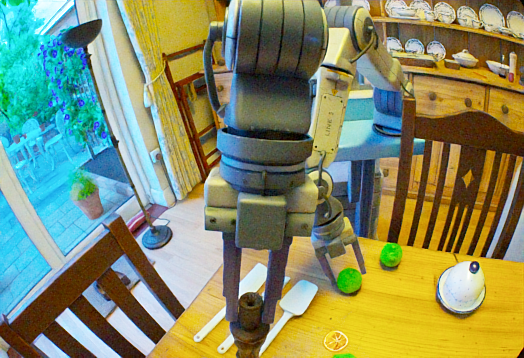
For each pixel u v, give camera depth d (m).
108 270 0.536
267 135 0.179
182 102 2.179
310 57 0.166
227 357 0.487
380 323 0.487
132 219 2.100
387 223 1.731
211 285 0.660
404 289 0.540
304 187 0.200
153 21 1.699
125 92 1.817
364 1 1.636
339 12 0.412
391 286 0.558
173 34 2.054
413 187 1.816
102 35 1.617
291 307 0.557
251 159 0.180
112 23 1.538
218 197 0.199
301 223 0.206
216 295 0.632
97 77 1.756
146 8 1.612
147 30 1.679
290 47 0.161
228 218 0.205
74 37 1.109
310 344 0.486
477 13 1.210
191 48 2.210
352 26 0.400
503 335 0.334
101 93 1.821
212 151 2.538
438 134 0.576
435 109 1.454
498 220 0.549
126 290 0.571
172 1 1.944
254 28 0.153
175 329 0.557
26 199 1.386
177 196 2.275
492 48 1.281
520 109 1.085
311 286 0.596
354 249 0.533
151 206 2.361
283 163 0.185
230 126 0.187
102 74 1.785
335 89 0.431
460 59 1.350
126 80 1.774
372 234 1.323
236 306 0.243
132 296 0.583
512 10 1.001
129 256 0.569
